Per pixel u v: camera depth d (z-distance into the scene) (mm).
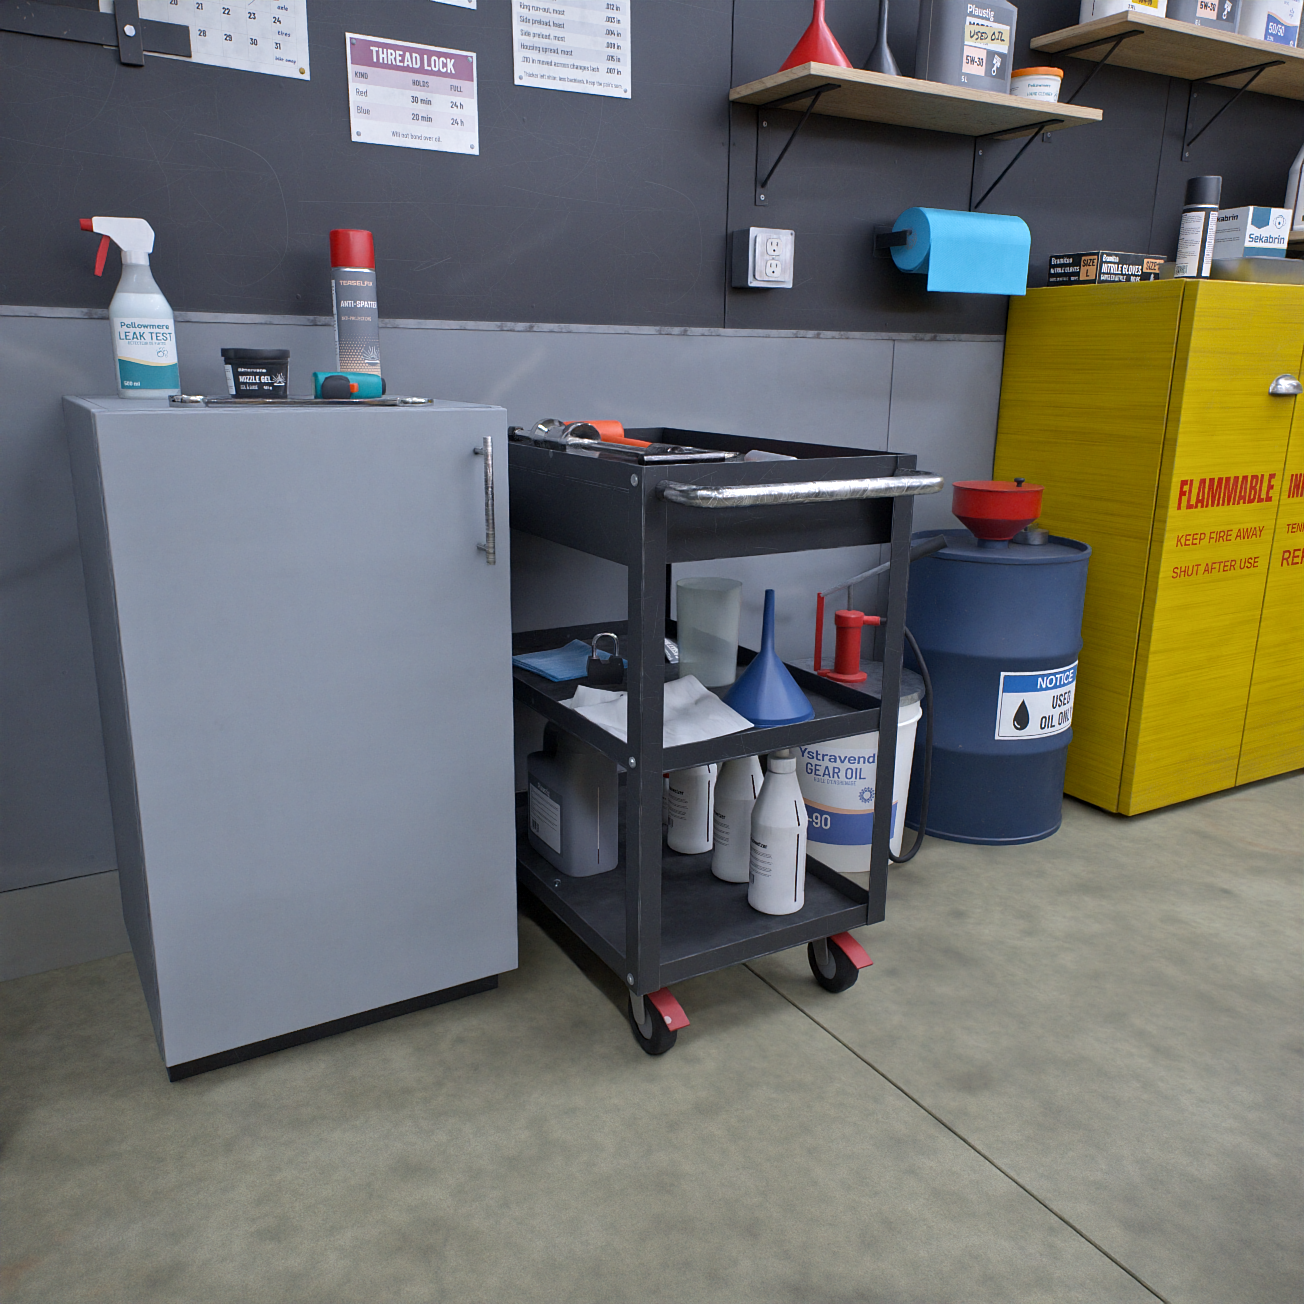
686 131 2047
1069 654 2263
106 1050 1613
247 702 1417
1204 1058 1625
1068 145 2520
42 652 1707
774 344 2246
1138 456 2293
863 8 2176
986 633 2219
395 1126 1458
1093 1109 1510
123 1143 1426
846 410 2374
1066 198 2553
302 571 1415
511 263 1937
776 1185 1362
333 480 1409
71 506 1683
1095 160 2572
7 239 1571
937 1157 1414
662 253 2077
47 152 1572
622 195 2012
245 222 1715
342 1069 1573
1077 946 1927
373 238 1814
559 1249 1262
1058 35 2339
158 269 1671
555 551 2103
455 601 1528
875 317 2358
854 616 2161
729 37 2049
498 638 1573
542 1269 1235
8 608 1671
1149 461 2272
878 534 1603
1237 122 2780
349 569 1445
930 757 2200
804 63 1952
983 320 2511
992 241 2291
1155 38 2327
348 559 1441
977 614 2215
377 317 1710
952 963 1866
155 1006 1484
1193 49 2408
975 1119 1485
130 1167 1385
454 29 1806
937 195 2368
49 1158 1400
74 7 1547
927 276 2403
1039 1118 1490
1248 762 2602
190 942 1450
